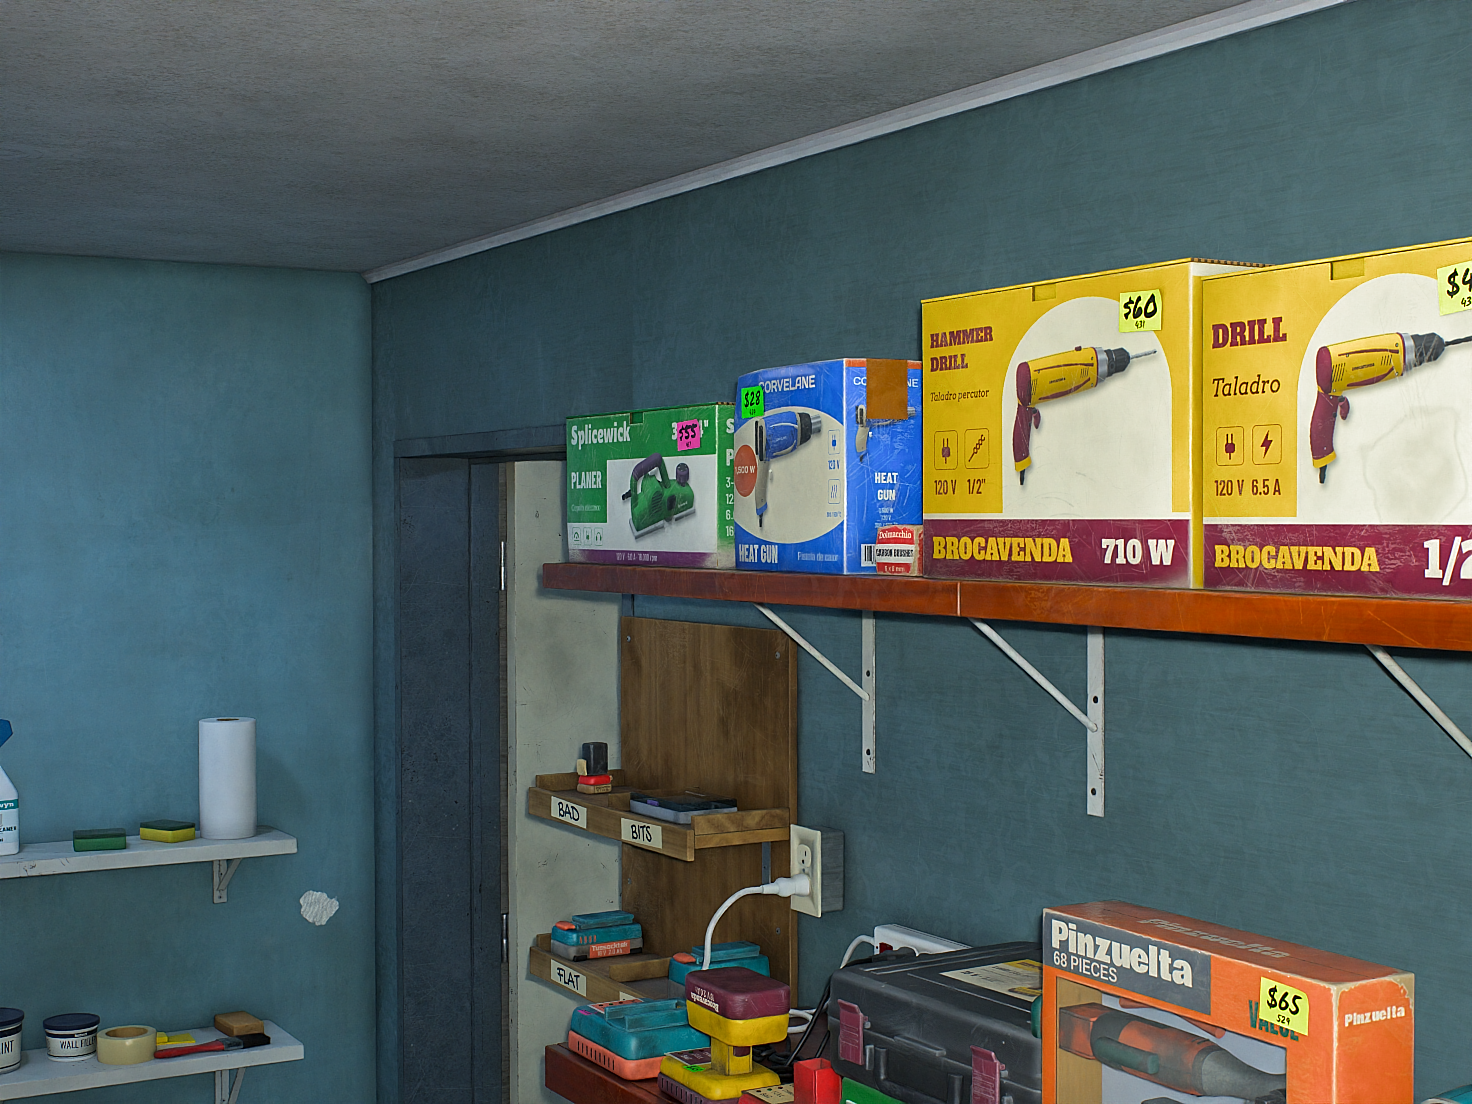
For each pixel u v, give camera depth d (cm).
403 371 405.9
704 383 300.0
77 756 392.0
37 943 388.5
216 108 250.9
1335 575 144.8
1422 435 138.0
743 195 289.6
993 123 239.3
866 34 213.6
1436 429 136.9
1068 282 170.2
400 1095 410.8
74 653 391.5
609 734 427.0
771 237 283.1
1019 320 175.8
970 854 244.7
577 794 310.7
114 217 341.4
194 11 202.6
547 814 307.5
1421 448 138.0
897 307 256.8
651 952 313.4
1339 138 192.9
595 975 294.2
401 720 408.0
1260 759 202.8
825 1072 211.9
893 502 201.6
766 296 284.4
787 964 278.7
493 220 347.0
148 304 398.0
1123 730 220.5
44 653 388.6
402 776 408.3
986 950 214.0
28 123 259.6
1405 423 139.3
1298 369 147.9
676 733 305.6
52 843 387.8
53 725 389.6
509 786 417.9
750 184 287.9
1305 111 196.6
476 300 373.5
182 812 402.6
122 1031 385.5
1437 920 183.7
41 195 317.6
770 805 282.2
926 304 187.7
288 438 412.8
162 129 264.2
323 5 200.6
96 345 393.0
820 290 272.3
